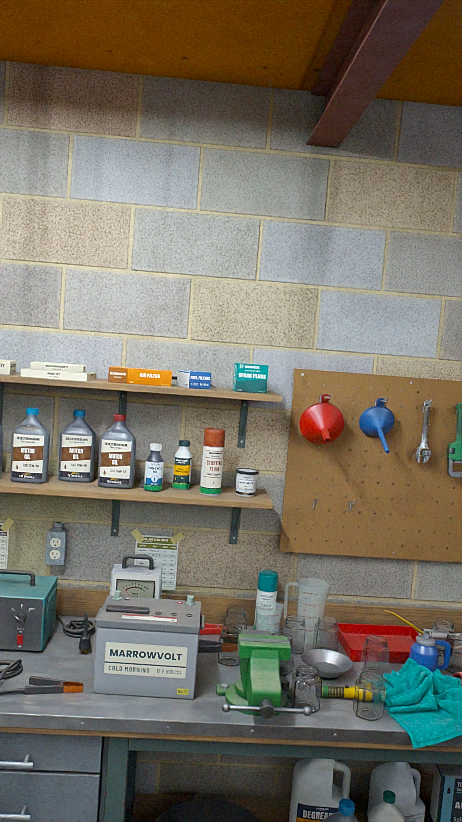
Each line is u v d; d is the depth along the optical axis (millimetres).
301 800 2134
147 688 1745
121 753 1681
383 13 1305
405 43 1419
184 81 2104
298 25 1709
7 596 1920
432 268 2198
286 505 2220
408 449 2223
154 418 2199
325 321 2197
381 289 2200
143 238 2143
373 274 2190
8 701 1677
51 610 2026
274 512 2249
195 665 1742
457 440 2187
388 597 2298
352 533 2240
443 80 1968
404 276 2196
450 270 2202
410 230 2187
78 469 2099
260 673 1651
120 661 1737
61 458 2096
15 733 1668
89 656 1950
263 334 2191
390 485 2231
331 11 1629
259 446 2225
